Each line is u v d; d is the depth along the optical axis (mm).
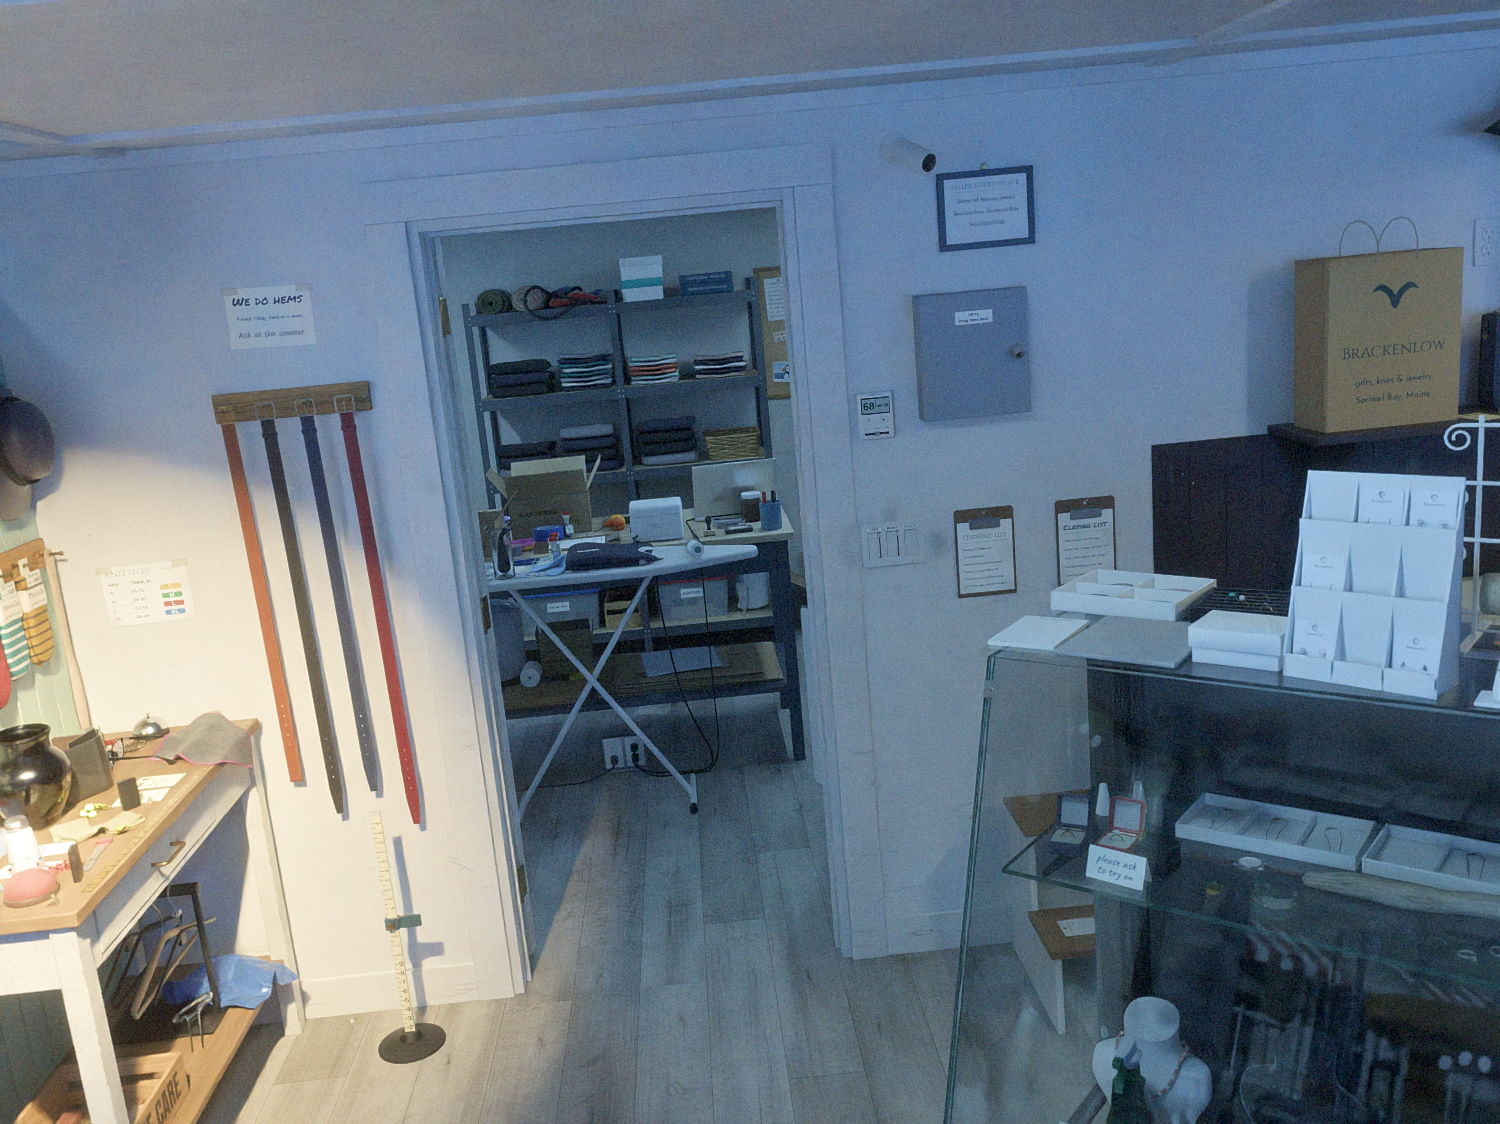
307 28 1866
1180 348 3231
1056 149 3112
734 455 6386
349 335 3122
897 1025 3214
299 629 3271
